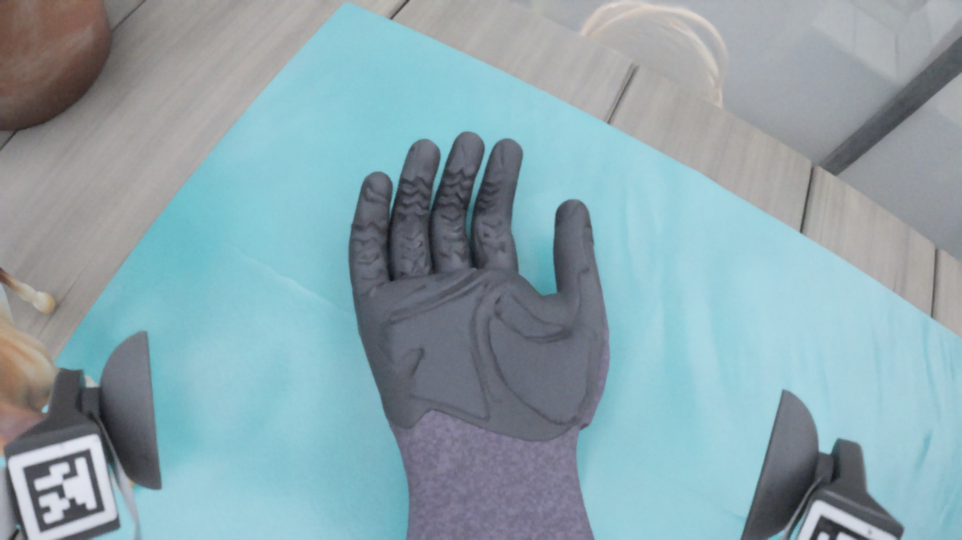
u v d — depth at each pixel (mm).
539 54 395
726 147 385
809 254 358
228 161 331
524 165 355
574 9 552
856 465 102
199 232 311
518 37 399
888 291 356
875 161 517
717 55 515
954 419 323
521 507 210
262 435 274
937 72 385
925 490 301
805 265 354
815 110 513
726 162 379
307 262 312
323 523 261
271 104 351
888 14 387
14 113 301
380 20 390
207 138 337
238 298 299
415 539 207
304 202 327
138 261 300
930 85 396
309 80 362
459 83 374
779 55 481
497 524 205
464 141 306
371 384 291
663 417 302
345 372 291
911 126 459
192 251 306
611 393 303
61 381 108
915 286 363
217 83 354
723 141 386
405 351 253
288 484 266
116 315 287
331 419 281
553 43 401
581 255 293
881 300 352
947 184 476
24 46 262
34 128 325
